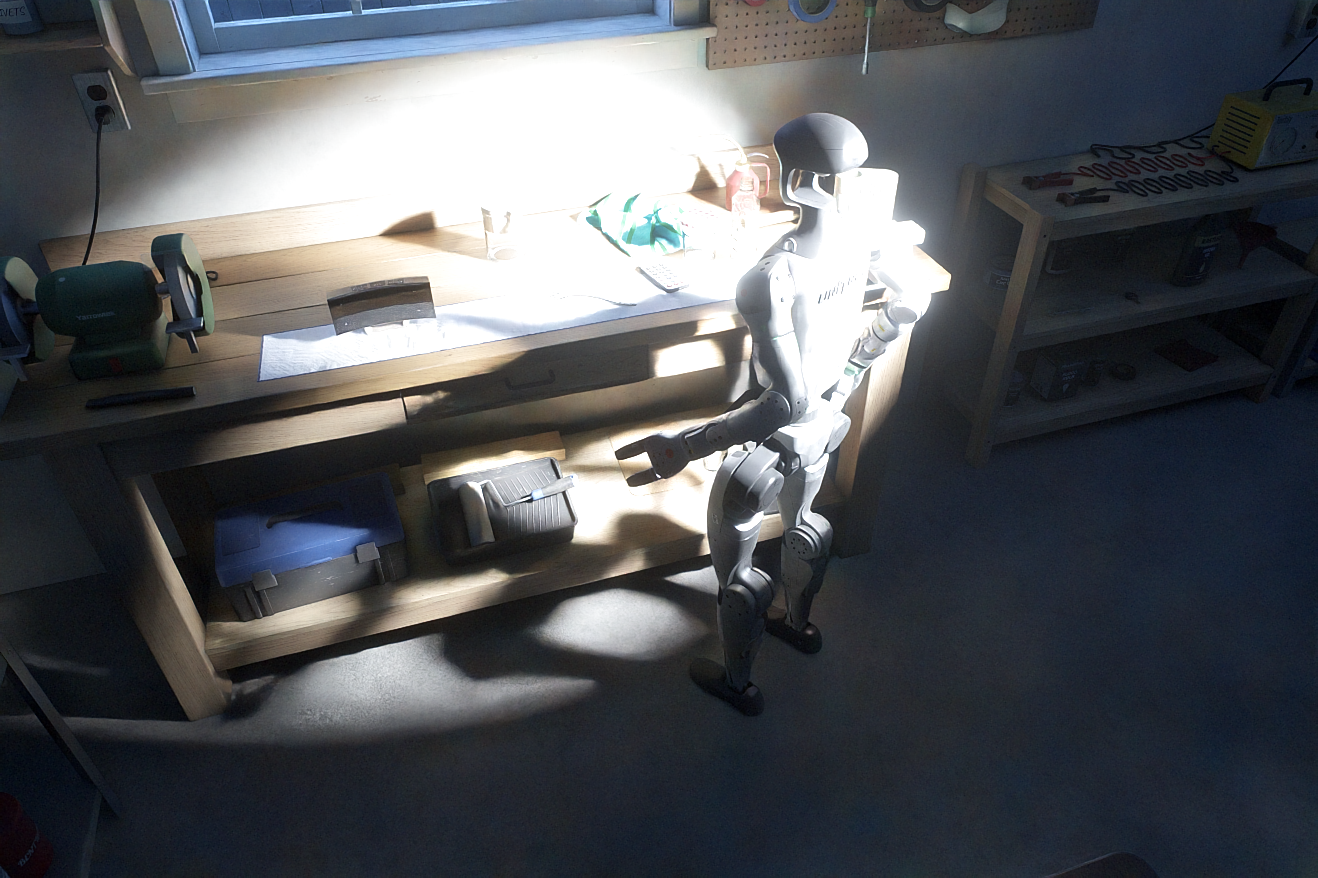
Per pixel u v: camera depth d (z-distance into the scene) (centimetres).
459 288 193.7
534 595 224.5
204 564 240.1
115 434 159.5
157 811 194.3
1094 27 242.1
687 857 185.3
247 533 205.2
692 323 183.0
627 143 221.7
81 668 223.7
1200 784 196.7
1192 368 294.0
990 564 247.6
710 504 179.3
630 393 267.3
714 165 229.0
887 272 164.3
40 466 225.0
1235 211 296.2
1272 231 270.9
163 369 171.2
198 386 166.5
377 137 203.2
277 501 213.7
